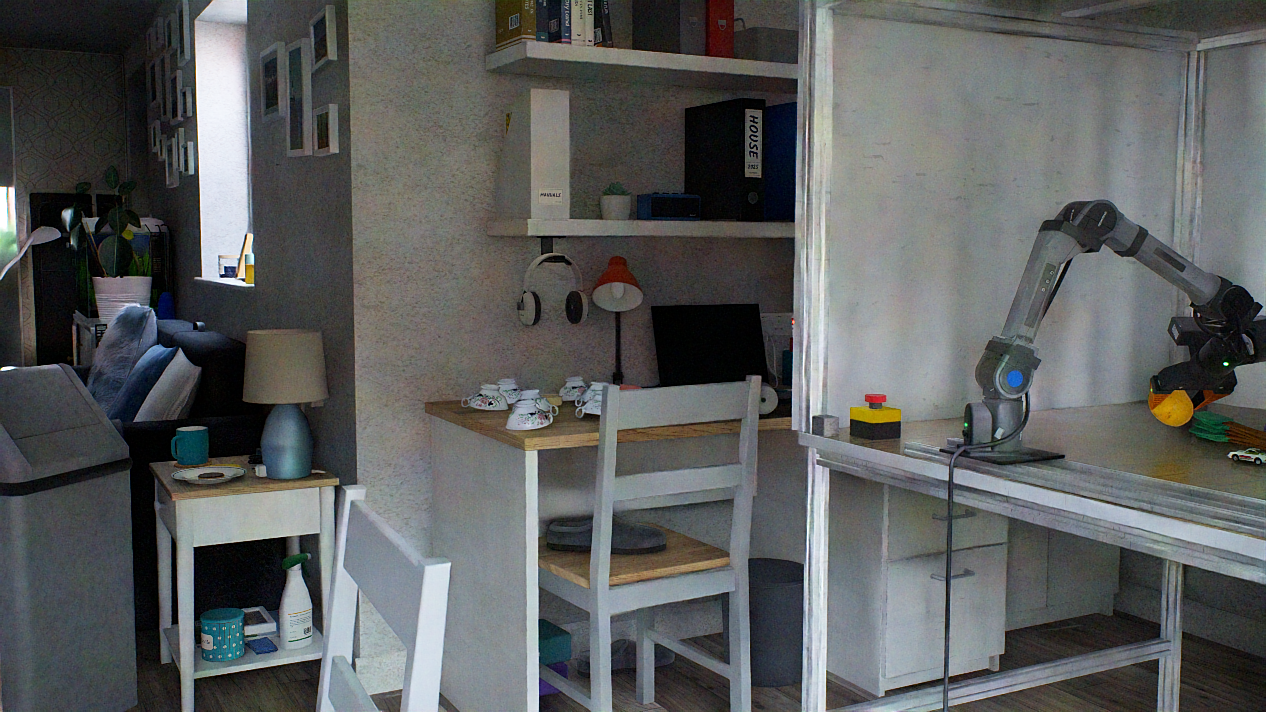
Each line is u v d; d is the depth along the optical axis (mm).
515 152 2990
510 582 2626
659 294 3391
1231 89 2698
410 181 3027
